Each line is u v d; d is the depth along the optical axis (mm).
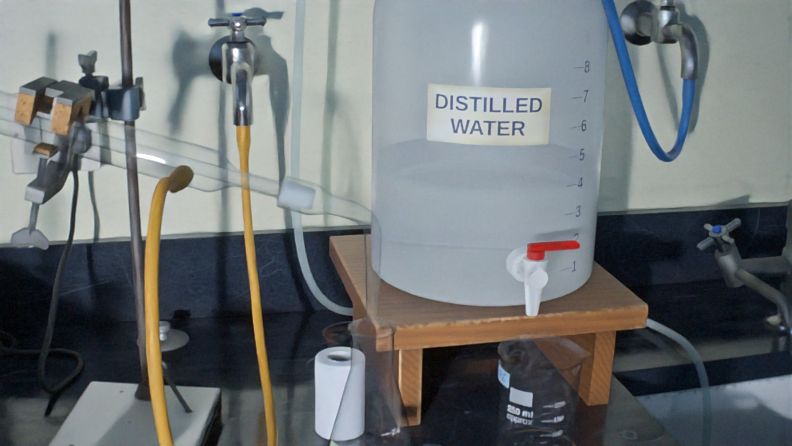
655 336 1091
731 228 1063
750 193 1263
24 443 844
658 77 1186
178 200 1112
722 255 1068
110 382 919
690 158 1229
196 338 1080
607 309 886
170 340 1056
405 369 877
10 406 910
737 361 1033
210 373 996
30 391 943
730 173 1248
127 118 803
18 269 1074
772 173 1262
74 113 703
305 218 1149
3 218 1076
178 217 1118
